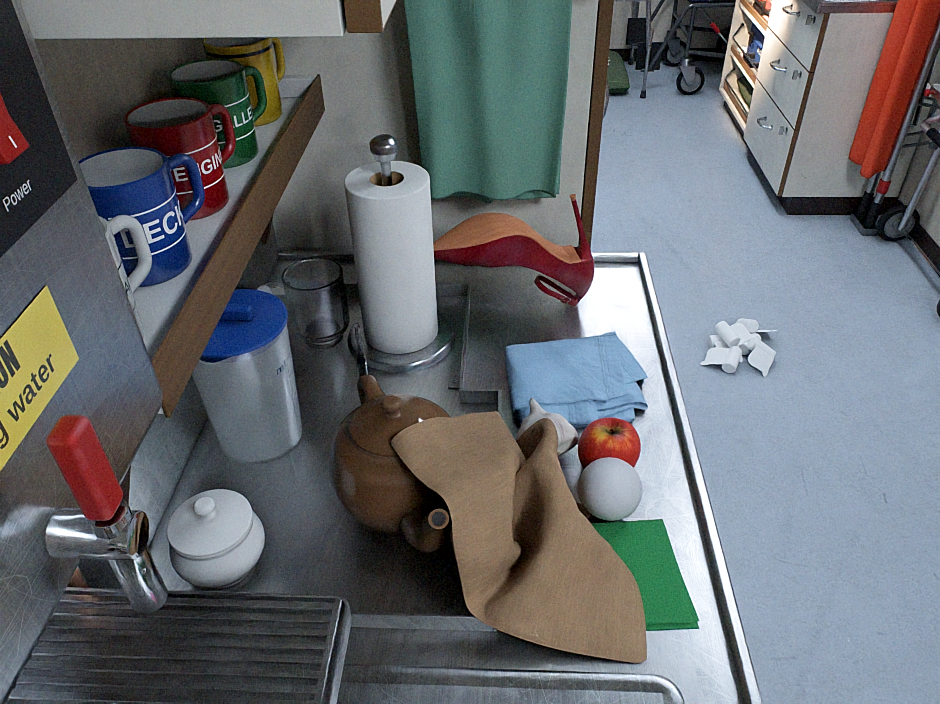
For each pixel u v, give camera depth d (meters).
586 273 1.036
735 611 0.691
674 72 4.443
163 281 0.664
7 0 0.328
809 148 2.921
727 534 1.870
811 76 2.753
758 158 3.285
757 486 1.987
